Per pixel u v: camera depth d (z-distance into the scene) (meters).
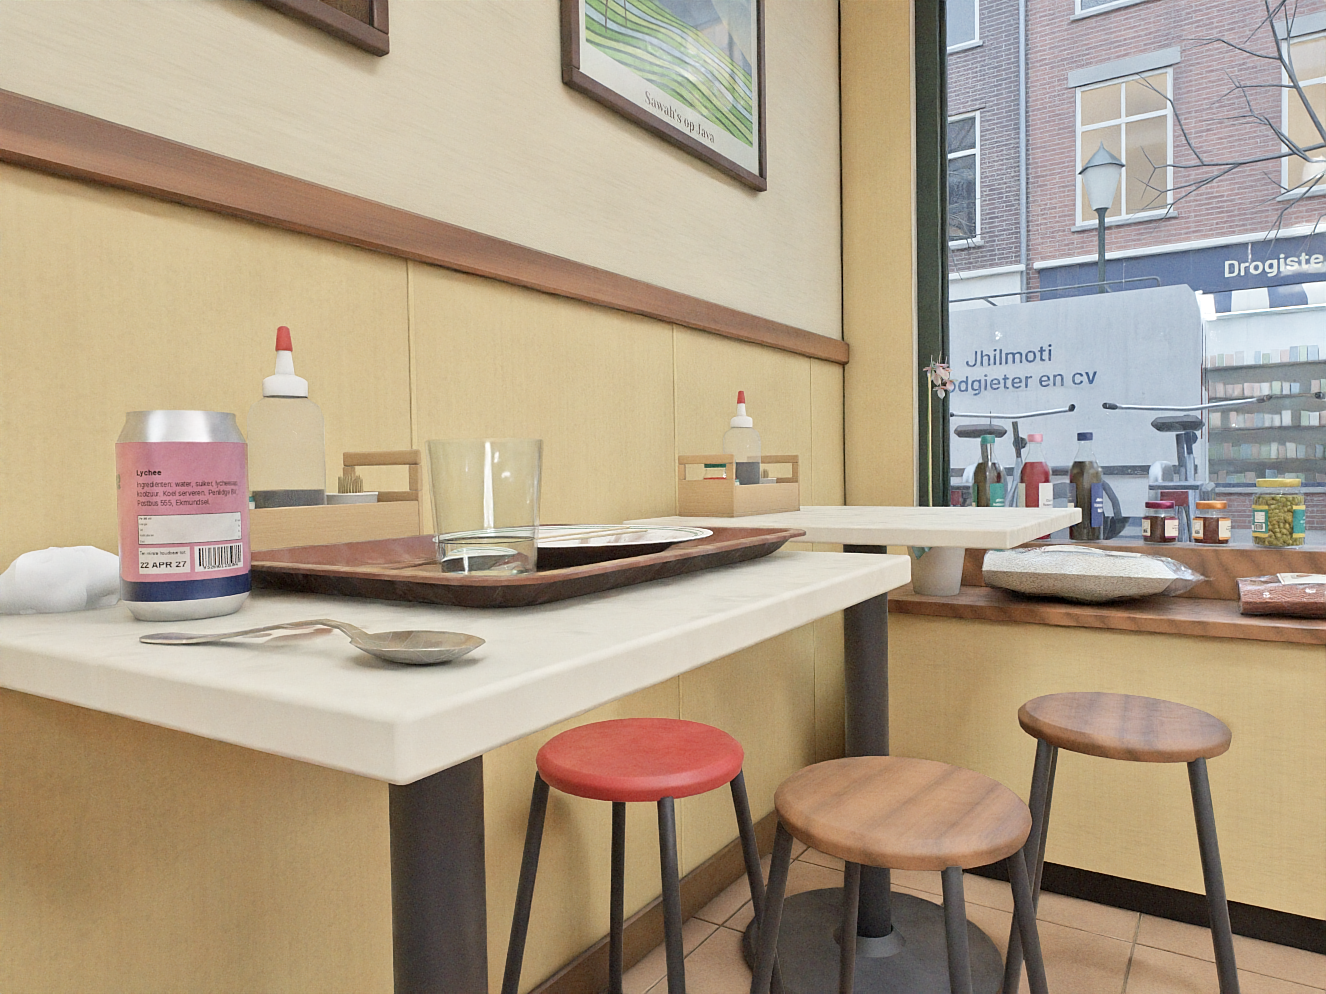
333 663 0.368
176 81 0.847
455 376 1.144
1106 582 1.602
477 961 0.680
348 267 1.007
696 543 0.855
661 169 1.555
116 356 0.800
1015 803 0.936
